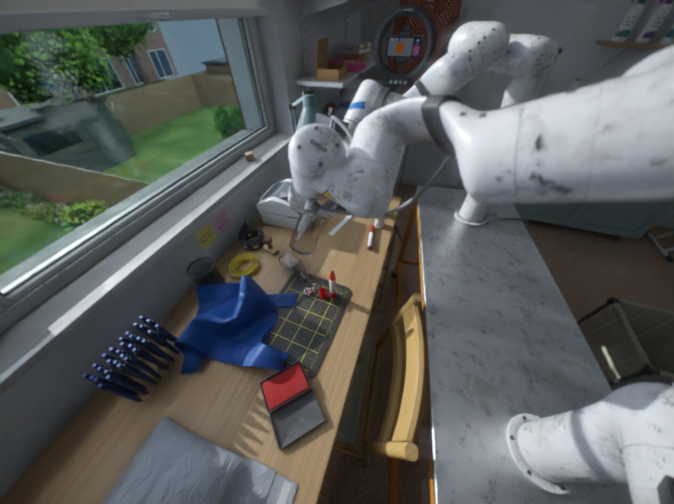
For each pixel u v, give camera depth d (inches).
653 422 10.34
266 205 36.07
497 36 19.82
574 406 20.31
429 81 22.78
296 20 41.14
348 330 26.32
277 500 17.06
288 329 26.39
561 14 57.02
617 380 37.96
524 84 23.79
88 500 17.13
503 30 19.73
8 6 14.22
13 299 19.66
